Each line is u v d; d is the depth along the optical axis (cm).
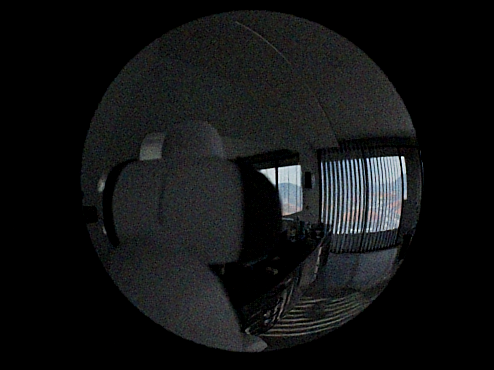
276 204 11.7
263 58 83.3
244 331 43.5
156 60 51.7
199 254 9.6
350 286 108.9
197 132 16.4
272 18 34.0
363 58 39.6
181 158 14.1
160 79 63.1
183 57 68.2
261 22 42.5
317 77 113.7
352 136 249.0
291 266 88.1
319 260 156.4
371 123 169.1
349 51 44.7
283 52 85.2
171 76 70.0
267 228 10.8
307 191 249.7
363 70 61.9
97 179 32.1
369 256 174.1
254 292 56.8
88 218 16.9
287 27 45.3
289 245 150.9
